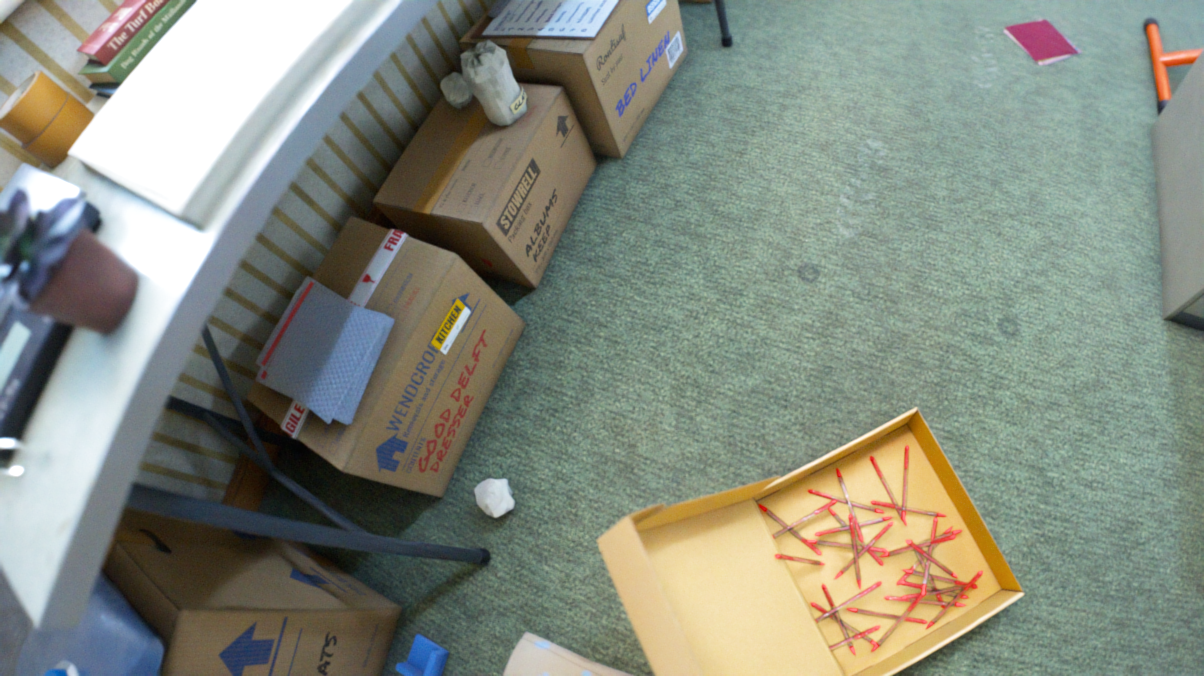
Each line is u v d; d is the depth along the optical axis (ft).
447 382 2.993
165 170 1.070
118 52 1.412
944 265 3.704
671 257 3.837
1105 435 3.128
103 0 1.511
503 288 3.809
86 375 0.904
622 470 3.224
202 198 1.045
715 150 4.231
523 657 2.559
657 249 3.872
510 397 3.452
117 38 1.386
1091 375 3.303
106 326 0.928
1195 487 2.918
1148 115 4.266
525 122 3.351
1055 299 3.550
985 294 3.595
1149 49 4.672
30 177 1.127
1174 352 3.322
